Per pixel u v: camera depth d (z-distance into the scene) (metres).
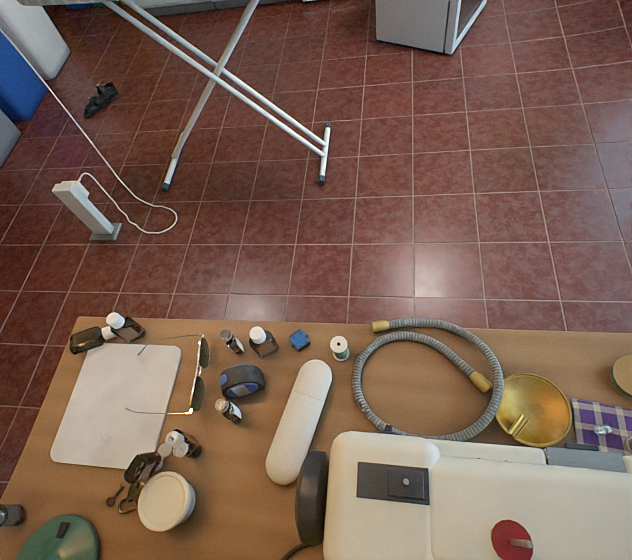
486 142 1.953
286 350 0.783
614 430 0.635
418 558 0.358
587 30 2.209
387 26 2.344
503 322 1.525
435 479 0.384
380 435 0.418
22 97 2.576
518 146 1.912
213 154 2.216
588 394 0.666
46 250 2.064
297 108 2.288
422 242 1.745
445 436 0.655
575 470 0.378
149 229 2.026
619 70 2.036
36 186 2.312
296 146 2.147
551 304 1.530
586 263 1.585
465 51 2.291
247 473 0.689
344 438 0.418
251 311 1.714
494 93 2.100
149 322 0.862
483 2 2.391
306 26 2.653
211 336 0.823
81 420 0.776
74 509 0.705
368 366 0.743
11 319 1.890
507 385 0.676
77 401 0.796
